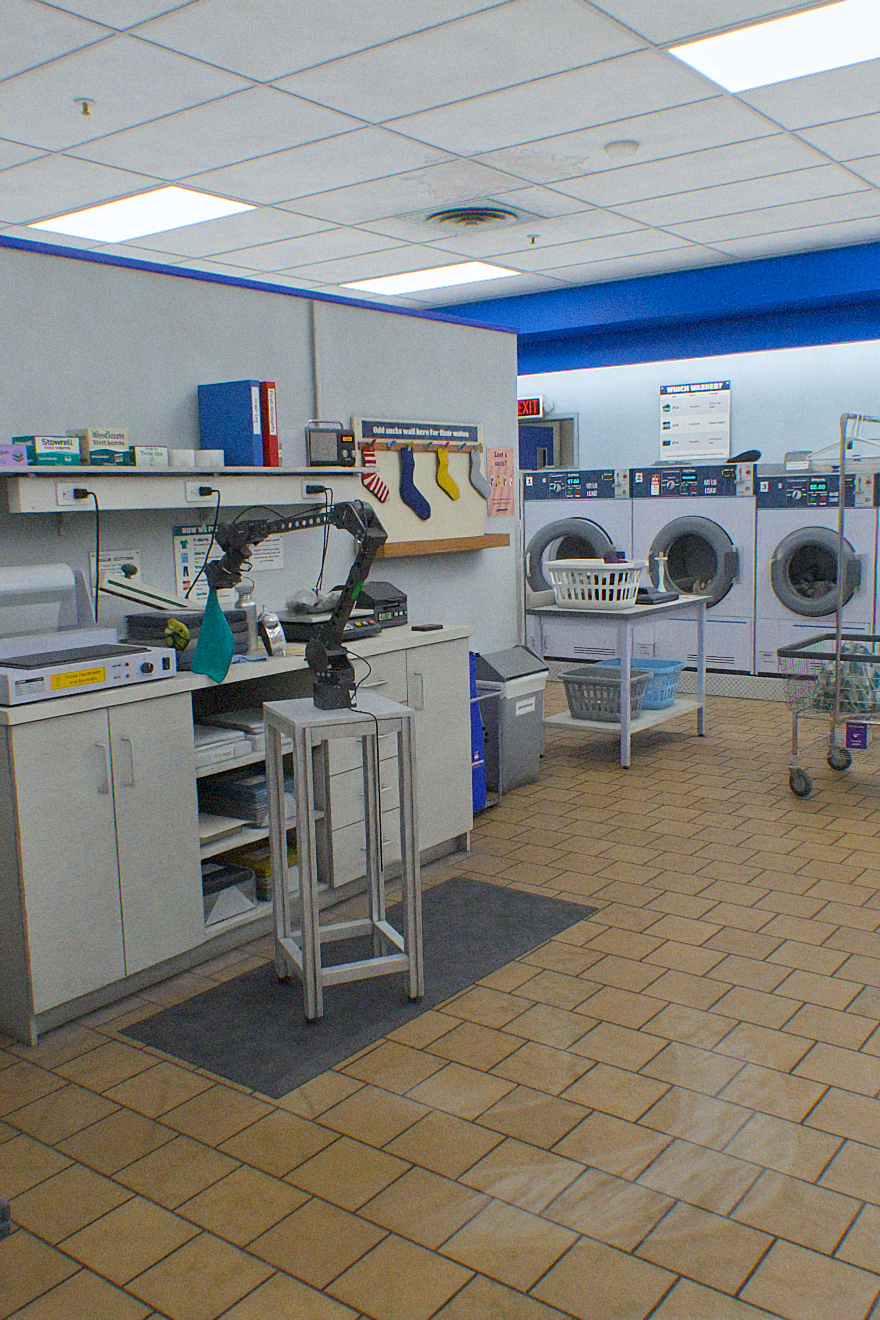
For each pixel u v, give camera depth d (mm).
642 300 7992
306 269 7392
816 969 3370
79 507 3525
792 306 7639
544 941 3634
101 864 3133
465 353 5493
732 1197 2300
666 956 3492
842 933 3634
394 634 4241
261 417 4109
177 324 4108
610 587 5804
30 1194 2372
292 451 4389
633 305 8037
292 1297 2046
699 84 4192
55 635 3329
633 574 5870
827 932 3646
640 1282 2060
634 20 3604
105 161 4941
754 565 7569
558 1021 3083
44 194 5440
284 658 3682
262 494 4135
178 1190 2373
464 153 4964
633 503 8036
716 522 7687
